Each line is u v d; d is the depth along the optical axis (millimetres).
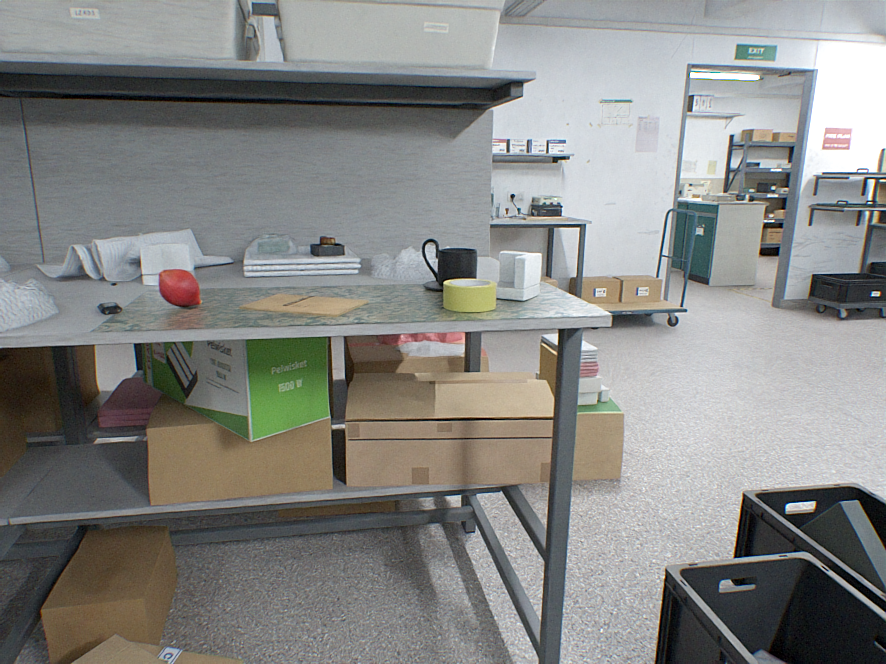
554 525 1440
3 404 1818
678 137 5716
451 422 1724
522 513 1665
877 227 6148
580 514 2477
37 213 1819
